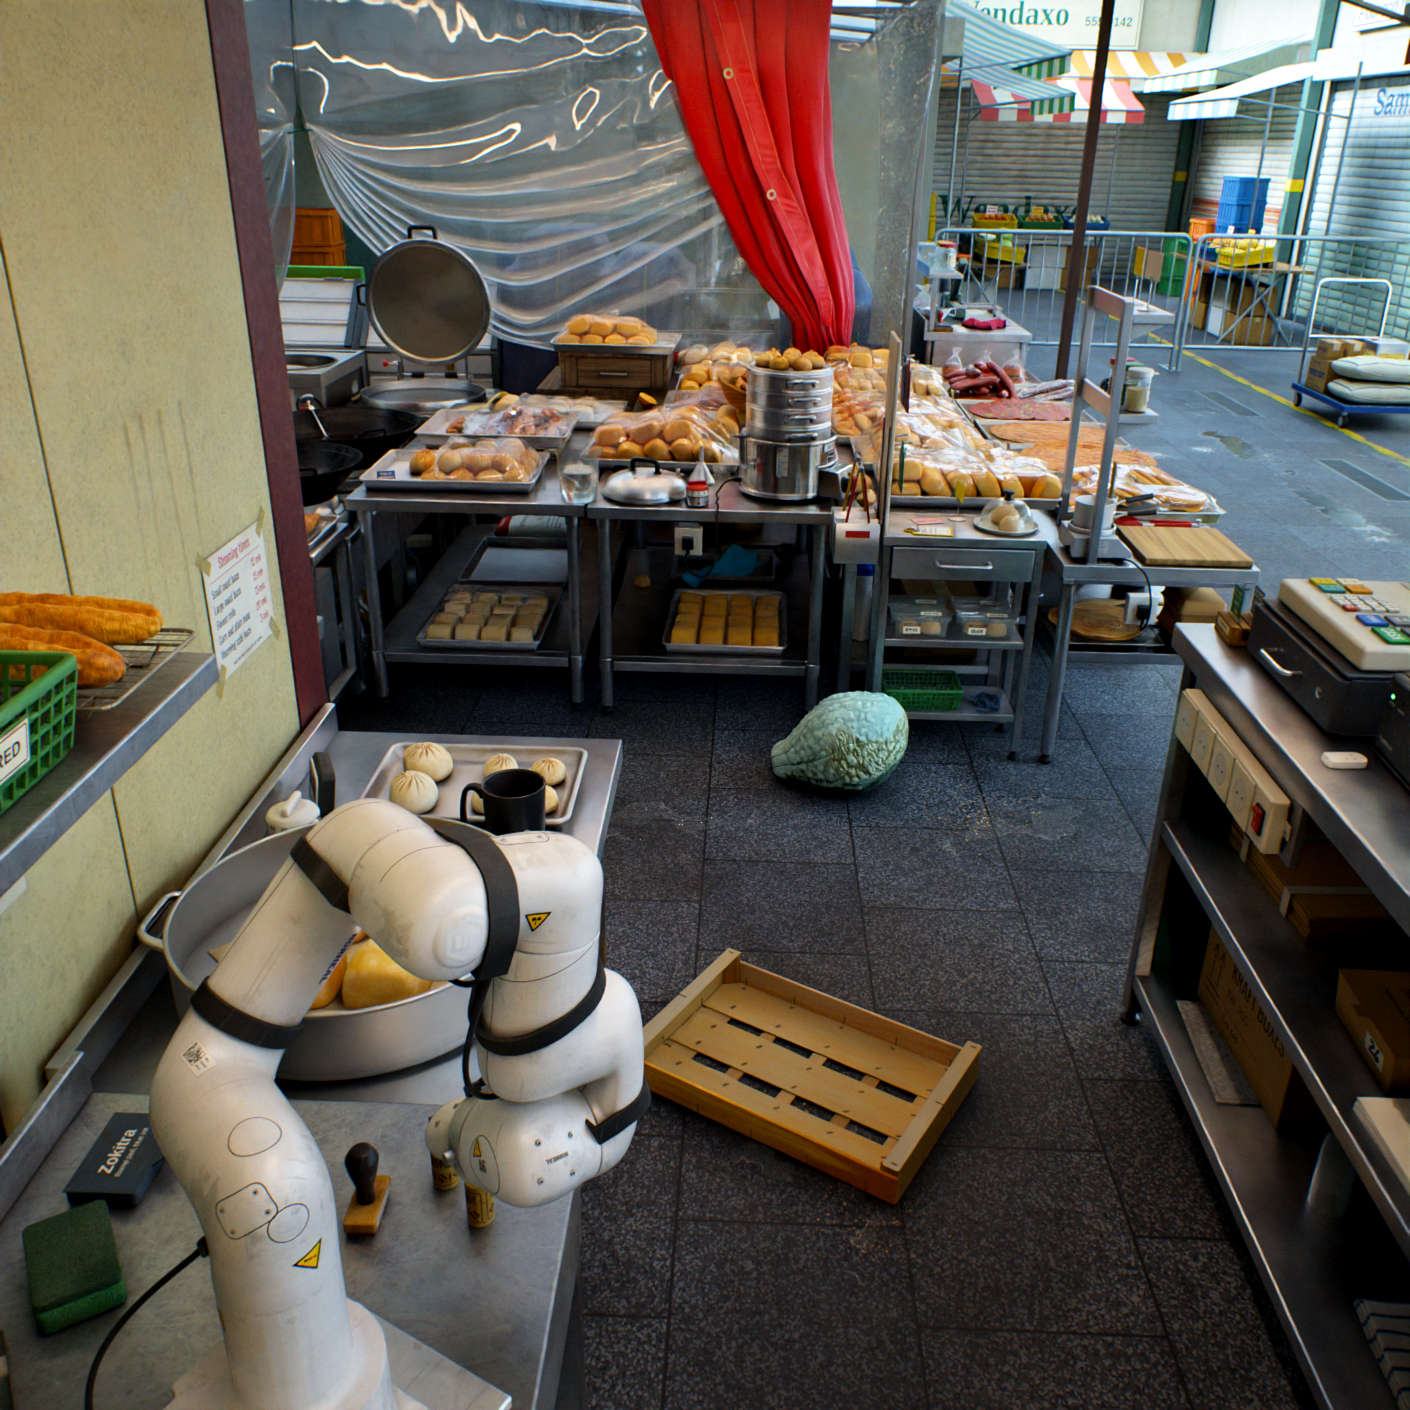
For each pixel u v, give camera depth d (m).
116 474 1.396
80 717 0.912
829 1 5.619
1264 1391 1.903
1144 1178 2.293
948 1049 2.535
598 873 0.862
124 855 1.446
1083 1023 2.695
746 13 5.614
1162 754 3.901
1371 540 6.105
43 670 0.892
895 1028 2.592
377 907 0.791
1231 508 6.602
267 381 1.816
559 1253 1.066
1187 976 2.639
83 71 1.305
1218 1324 2.010
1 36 1.162
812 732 3.521
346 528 3.906
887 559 3.593
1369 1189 1.646
